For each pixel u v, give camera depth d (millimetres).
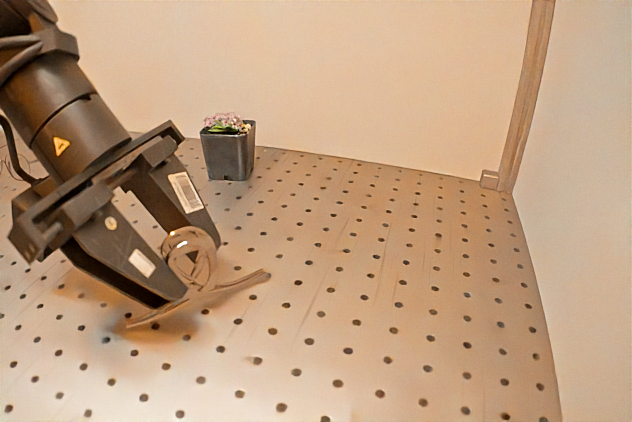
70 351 209
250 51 442
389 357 226
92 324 232
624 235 161
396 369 218
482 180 425
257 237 329
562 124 276
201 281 278
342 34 402
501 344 233
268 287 276
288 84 452
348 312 258
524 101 362
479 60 372
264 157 477
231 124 408
